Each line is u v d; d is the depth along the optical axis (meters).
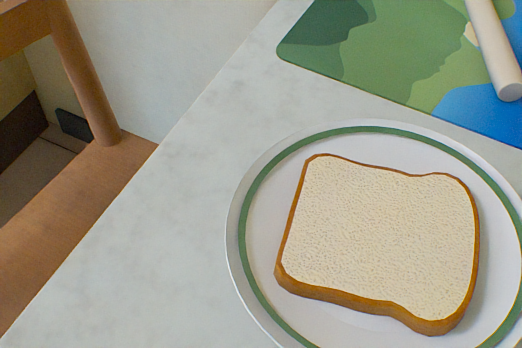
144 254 0.372
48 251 0.699
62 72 1.255
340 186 0.379
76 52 0.694
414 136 0.410
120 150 0.795
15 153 1.360
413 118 0.445
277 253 0.362
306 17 0.514
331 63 0.478
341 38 0.497
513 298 0.340
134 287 0.358
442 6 0.525
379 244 0.353
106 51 1.127
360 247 0.352
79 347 0.335
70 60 0.697
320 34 0.500
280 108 0.450
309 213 0.366
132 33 1.052
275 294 0.342
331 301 0.341
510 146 0.429
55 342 0.337
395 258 0.347
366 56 0.484
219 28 0.942
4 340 0.337
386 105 0.453
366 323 0.336
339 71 0.473
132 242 0.377
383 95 0.456
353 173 0.385
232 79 0.469
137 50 1.081
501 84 0.441
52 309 0.349
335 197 0.374
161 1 0.959
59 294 0.355
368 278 0.339
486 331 0.328
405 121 0.443
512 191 0.382
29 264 0.689
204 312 0.349
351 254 0.349
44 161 1.367
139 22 1.022
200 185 0.405
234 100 0.455
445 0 0.531
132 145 0.801
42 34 0.664
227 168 0.415
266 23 0.512
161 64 1.077
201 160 0.419
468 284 0.336
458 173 0.397
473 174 0.394
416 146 0.410
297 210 0.367
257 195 0.383
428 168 0.402
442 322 0.320
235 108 0.450
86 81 0.722
